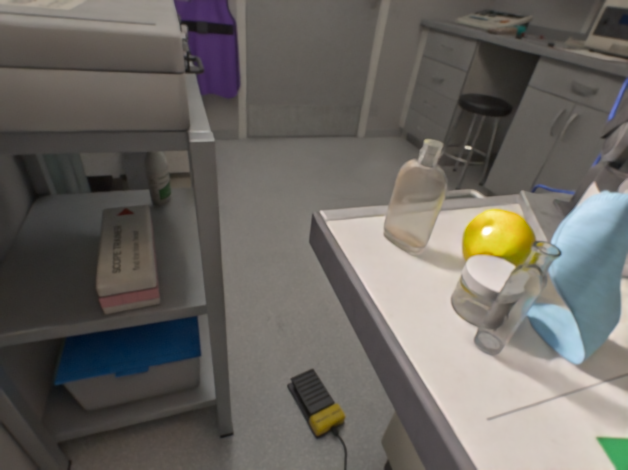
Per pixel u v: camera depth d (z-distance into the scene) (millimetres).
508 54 2355
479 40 2235
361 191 2290
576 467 252
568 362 327
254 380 1155
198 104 620
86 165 1299
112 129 480
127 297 678
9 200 851
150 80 459
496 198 580
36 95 432
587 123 1678
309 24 2460
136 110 475
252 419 1054
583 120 1693
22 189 924
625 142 412
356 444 1028
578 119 1714
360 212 499
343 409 1108
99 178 1529
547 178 1894
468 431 265
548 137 1865
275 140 2833
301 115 2828
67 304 695
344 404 1122
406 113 3019
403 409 309
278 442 1010
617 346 349
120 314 689
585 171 1709
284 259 1661
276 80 2613
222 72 2384
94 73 436
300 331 1334
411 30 2691
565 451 260
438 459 267
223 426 974
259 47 2450
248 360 1212
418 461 757
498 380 303
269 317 1372
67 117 455
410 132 2992
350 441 1033
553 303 390
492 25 2319
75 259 797
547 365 322
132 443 968
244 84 2548
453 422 269
